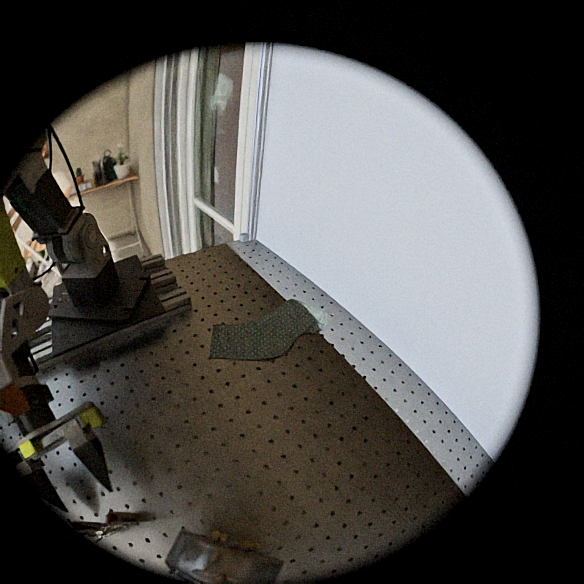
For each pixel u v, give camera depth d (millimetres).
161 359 360
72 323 347
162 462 251
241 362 368
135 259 482
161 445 267
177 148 986
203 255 565
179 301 409
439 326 299
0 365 100
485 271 209
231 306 450
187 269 523
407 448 268
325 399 330
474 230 203
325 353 388
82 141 1330
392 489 227
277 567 118
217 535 167
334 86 246
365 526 193
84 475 214
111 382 322
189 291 472
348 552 168
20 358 188
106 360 347
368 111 236
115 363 345
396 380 353
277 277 520
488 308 218
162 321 414
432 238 263
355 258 398
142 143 1164
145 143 1096
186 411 305
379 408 318
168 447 266
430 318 310
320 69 237
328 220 413
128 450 254
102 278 346
